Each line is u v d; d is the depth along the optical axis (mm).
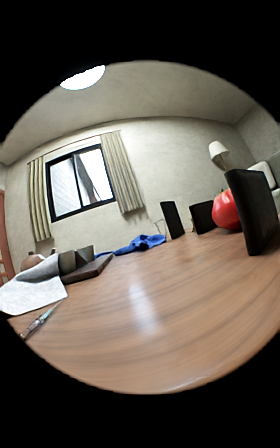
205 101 1405
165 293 97
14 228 1201
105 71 633
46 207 1233
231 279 78
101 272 251
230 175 94
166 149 1662
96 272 225
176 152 1685
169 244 341
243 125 1852
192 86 1070
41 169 1276
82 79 608
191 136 1775
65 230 1350
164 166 1628
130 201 1452
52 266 228
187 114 1758
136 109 1464
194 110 1654
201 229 318
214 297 68
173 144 1692
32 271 204
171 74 840
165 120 1726
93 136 1411
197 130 1821
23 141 1033
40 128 1045
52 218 1342
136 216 1507
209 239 230
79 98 924
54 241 1313
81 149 1459
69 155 1454
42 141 1295
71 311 98
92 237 1401
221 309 54
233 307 51
